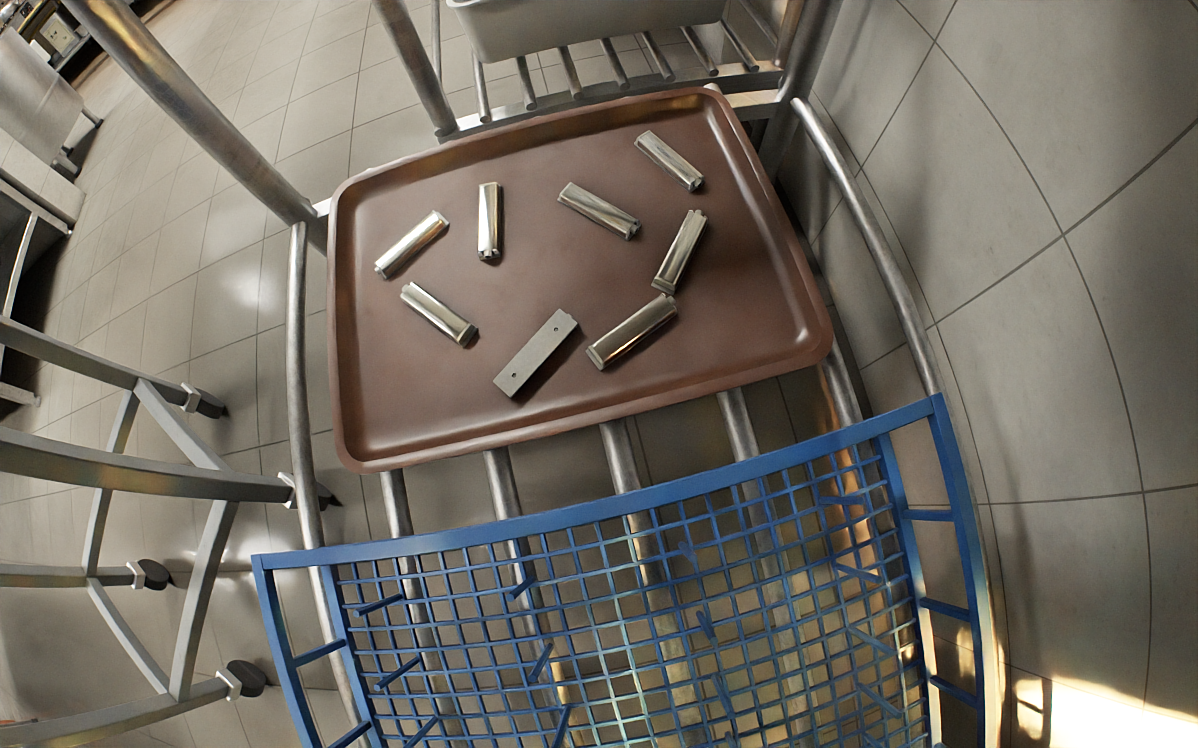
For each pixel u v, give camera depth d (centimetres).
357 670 31.3
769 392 61.2
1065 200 21.7
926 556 48.6
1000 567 34.0
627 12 49.3
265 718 49.4
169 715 30.8
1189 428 13.0
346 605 33.3
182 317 71.9
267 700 50.5
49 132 76.8
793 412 60.1
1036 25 17.9
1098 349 21.3
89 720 18.4
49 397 70.6
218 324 70.5
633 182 43.5
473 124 51.9
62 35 114.3
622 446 37.0
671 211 42.3
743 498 57.4
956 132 31.0
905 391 50.2
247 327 69.6
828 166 44.7
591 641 53.3
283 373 66.5
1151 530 15.7
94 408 68.1
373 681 52.1
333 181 77.1
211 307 71.7
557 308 40.3
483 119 51.0
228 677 44.6
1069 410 24.9
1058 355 25.7
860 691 28.6
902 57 33.7
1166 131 11.2
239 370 67.4
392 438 37.9
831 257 61.4
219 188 81.0
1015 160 25.5
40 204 73.2
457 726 30.8
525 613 32.8
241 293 71.9
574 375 38.5
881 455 34.2
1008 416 32.7
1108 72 13.9
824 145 44.6
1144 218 15.1
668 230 41.8
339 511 59.8
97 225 86.2
